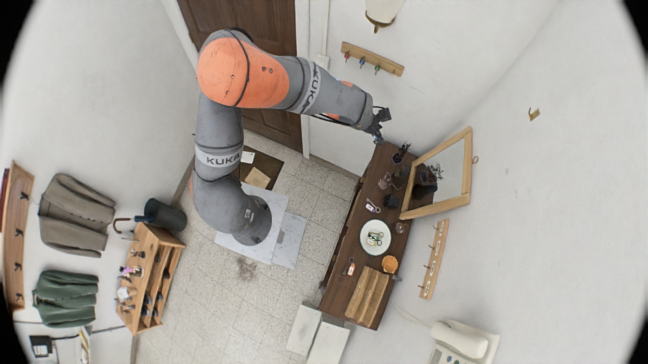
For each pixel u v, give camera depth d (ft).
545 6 0.616
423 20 1.751
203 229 5.560
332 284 2.960
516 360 0.584
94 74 1.506
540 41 0.904
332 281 2.974
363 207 3.370
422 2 1.559
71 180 1.485
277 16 2.447
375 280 2.718
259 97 1.118
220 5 2.386
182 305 4.719
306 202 6.130
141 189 3.921
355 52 2.567
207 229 5.577
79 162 1.722
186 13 2.587
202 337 4.502
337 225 6.002
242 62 0.908
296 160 6.510
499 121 1.692
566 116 0.691
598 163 0.373
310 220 5.979
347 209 6.173
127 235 3.596
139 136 3.389
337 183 6.394
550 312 0.518
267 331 4.873
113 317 2.821
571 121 0.637
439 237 2.303
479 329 1.039
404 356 1.855
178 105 4.402
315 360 3.453
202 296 4.931
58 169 1.147
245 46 0.943
